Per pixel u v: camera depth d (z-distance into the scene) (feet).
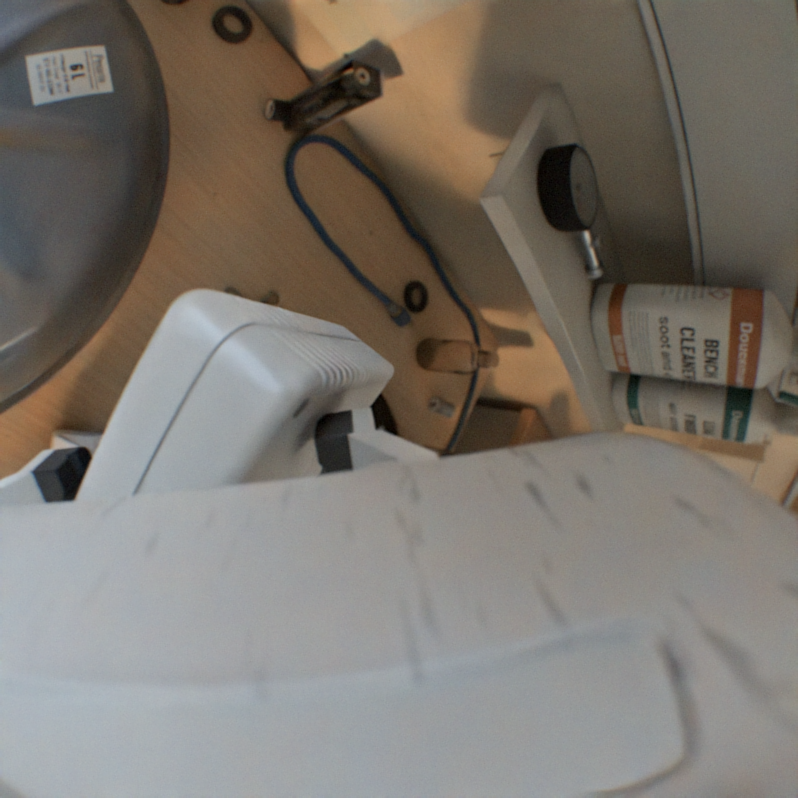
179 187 0.946
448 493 0.191
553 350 1.993
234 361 0.252
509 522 0.168
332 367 0.330
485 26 0.819
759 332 0.823
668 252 1.172
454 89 1.026
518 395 2.607
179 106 0.890
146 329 0.955
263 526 0.177
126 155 0.641
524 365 2.251
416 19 0.856
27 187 0.518
